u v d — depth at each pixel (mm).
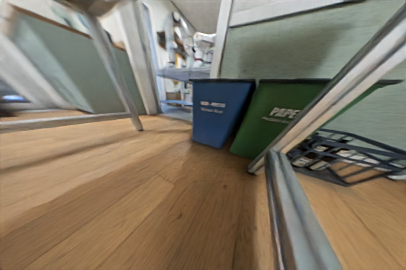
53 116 990
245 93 376
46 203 272
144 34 962
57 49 645
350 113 500
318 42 425
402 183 476
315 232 123
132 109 687
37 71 1005
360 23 361
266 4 432
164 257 200
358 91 176
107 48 459
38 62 876
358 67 162
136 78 1086
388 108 438
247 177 428
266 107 364
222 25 525
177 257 201
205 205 303
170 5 1721
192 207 294
